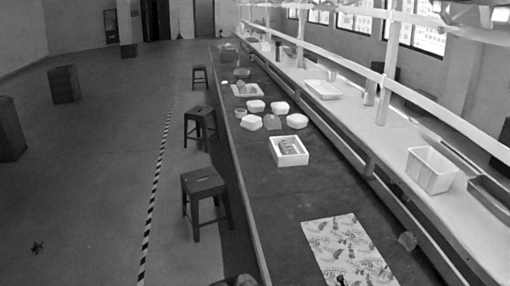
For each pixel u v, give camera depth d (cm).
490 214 72.1
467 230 67.6
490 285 51.9
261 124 214.2
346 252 105.9
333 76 207.9
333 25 836.7
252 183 150.2
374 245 108.3
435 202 81.5
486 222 69.1
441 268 90.2
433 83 456.2
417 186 90.2
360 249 106.8
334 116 147.3
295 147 183.4
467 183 84.5
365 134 128.0
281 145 176.0
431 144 119.0
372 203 133.4
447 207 78.5
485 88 332.1
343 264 100.4
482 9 74.9
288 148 168.4
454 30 76.9
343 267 99.1
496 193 80.2
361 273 95.7
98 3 1164.9
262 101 267.5
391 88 121.2
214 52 519.9
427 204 80.8
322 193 142.0
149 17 1417.0
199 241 205.1
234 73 343.5
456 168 82.3
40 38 1105.5
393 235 112.5
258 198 138.8
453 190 86.4
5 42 834.3
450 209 77.4
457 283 81.9
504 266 54.0
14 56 898.3
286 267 100.7
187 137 329.4
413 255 100.6
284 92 293.7
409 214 122.6
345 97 177.1
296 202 135.9
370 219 123.0
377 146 117.3
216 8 1304.3
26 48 986.2
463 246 62.1
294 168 163.4
